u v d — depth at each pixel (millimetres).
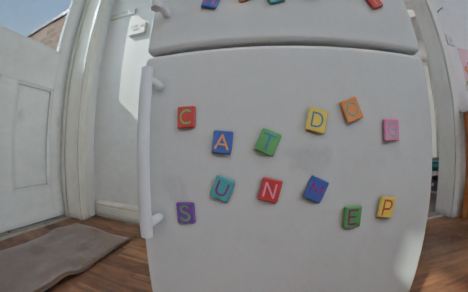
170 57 357
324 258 296
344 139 301
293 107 317
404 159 279
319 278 295
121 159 1126
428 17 847
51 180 951
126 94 1139
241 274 319
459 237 538
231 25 340
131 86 1135
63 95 1046
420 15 920
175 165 346
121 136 1132
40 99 883
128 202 1108
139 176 291
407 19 280
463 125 773
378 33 293
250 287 314
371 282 275
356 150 296
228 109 334
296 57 319
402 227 272
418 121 275
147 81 299
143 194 290
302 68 316
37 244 573
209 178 335
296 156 313
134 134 1116
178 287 337
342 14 306
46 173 930
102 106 1170
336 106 305
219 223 329
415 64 278
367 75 296
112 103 1156
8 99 659
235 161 329
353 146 297
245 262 319
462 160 768
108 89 1168
